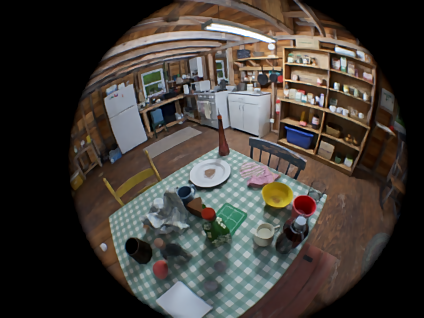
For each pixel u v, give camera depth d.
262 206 0.621
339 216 1.181
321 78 1.485
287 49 1.569
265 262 0.403
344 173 1.729
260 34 1.148
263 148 0.913
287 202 0.597
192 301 0.249
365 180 1.519
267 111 2.576
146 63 2.234
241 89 2.604
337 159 1.773
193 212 0.576
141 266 0.341
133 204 0.628
